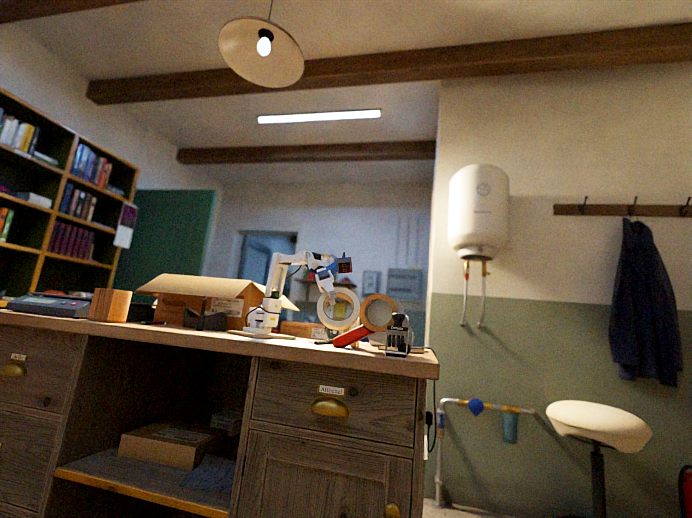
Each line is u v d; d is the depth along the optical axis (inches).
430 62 85.76
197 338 33.55
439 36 83.39
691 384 67.74
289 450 30.18
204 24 86.73
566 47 78.58
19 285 91.94
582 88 86.00
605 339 72.74
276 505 29.68
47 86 101.28
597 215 78.57
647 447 67.08
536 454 70.90
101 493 40.29
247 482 30.36
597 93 84.87
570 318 75.10
